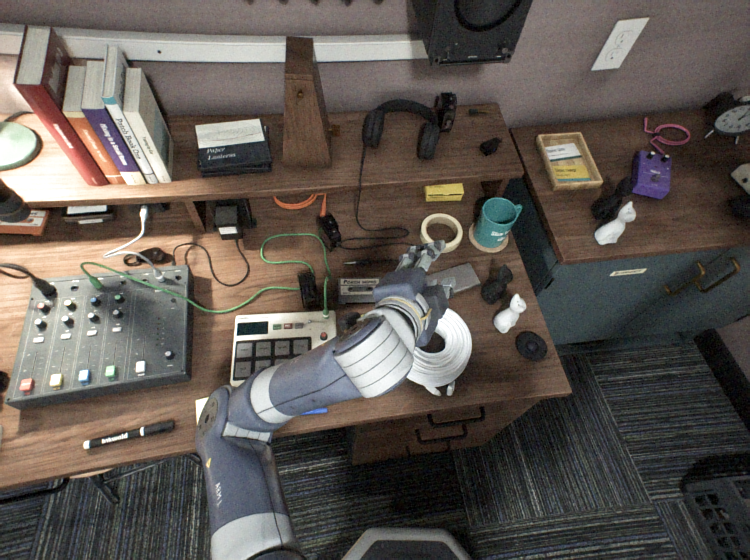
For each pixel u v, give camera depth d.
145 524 1.469
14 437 0.878
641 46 1.177
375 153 1.093
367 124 1.042
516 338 1.044
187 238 1.107
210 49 0.969
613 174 1.232
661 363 1.862
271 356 0.937
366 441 1.212
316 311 0.997
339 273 1.092
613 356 1.860
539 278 1.224
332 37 1.004
